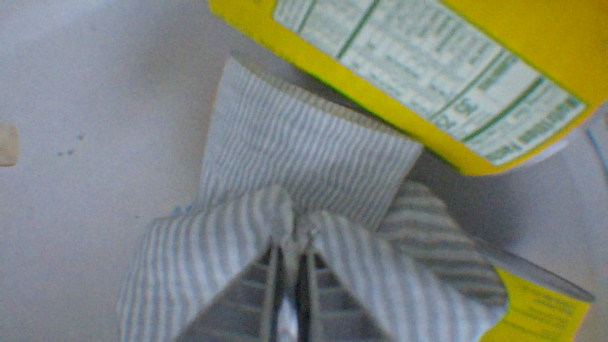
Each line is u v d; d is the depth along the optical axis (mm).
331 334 74
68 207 180
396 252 101
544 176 161
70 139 171
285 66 181
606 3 81
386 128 114
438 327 98
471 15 81
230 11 102
